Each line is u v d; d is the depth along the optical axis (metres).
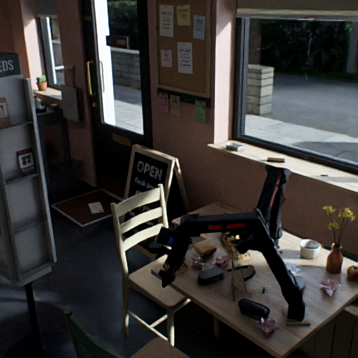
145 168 3.266
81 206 4.249
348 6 2.354
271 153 2.960
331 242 2.645
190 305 2.879
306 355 2.466
